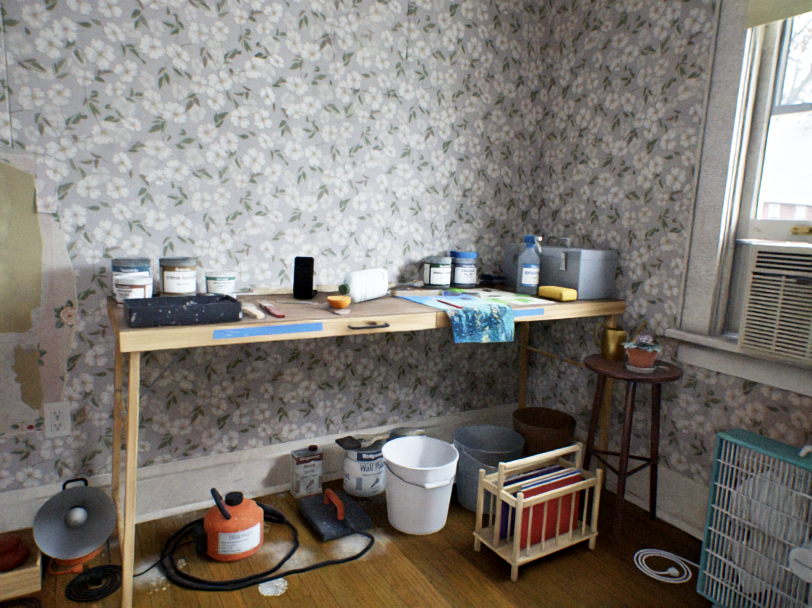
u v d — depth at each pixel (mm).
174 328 1379
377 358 2373
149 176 1836
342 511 1971
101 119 1746
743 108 1853
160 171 1850
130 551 1427
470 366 2634
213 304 1430
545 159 2616
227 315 1452
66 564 1718
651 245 2155
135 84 1777
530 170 2632
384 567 1763
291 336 1533
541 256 2281
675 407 2097
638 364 1897
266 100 1983
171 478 2002
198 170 1907
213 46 1872
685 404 2062
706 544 1662
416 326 1733
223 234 1980
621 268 2277
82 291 1791
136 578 1669
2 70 1609
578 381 2498
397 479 1918
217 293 1853
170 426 1991
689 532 2036
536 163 2644
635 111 2193
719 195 1904
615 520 1947
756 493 1528
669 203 2084
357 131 2171
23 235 1692
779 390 1786
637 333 2103
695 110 1985
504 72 2472
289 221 2092
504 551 1769
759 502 1521
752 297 1699
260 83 1964
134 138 1798
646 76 2146
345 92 2123
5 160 1644
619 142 2262
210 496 2083
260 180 2015
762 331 1679
